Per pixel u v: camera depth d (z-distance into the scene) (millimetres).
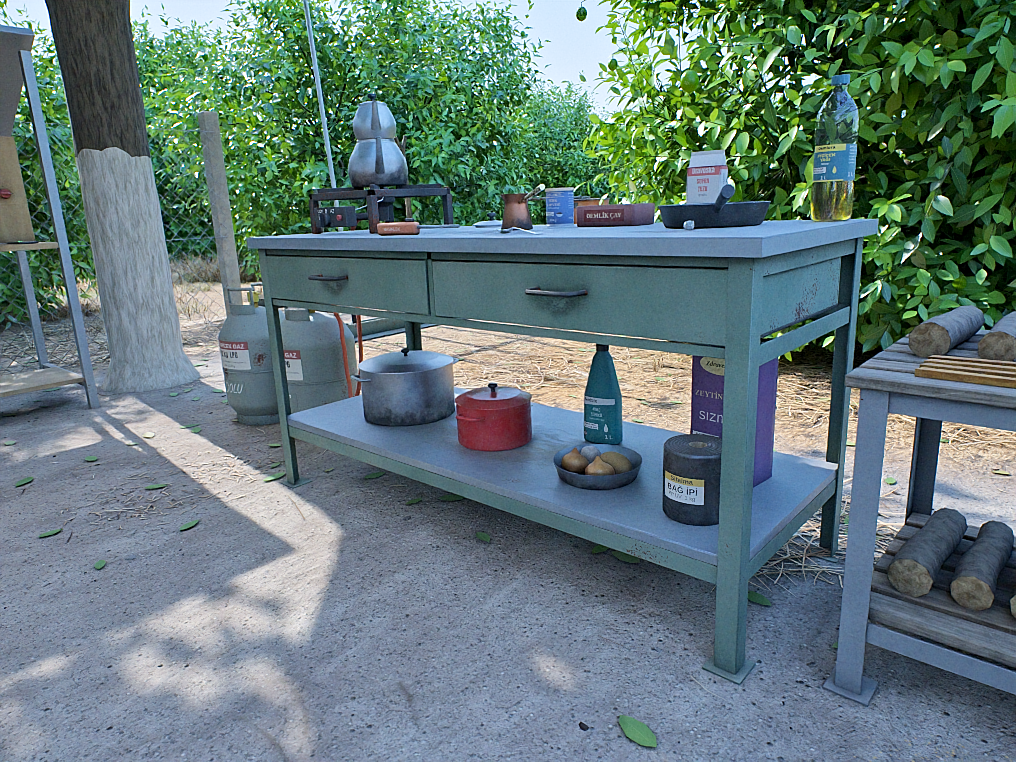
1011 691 997
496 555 1662
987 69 2182
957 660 1037
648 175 4259
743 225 1328
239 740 1117
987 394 926
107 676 1289
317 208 1961
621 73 3893
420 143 7079
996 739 1049
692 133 4128
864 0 2761
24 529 1912
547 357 3737
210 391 3340
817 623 1345
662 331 1159
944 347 1101
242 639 1383
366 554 1703
